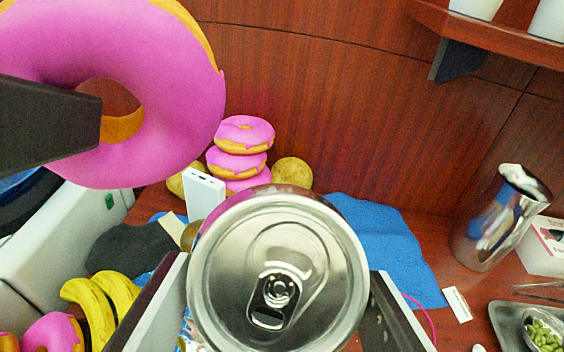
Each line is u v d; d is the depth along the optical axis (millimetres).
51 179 375
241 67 438
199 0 378
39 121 74
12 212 319
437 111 430
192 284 82
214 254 87
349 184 554
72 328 259
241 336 88
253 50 418
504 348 338
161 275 84
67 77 79
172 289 82
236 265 88
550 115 393
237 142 403
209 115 117
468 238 450
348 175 540
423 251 488
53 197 362
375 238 464
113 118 130
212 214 98
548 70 353
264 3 371
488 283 443
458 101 412
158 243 429
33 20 64
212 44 419
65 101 82
